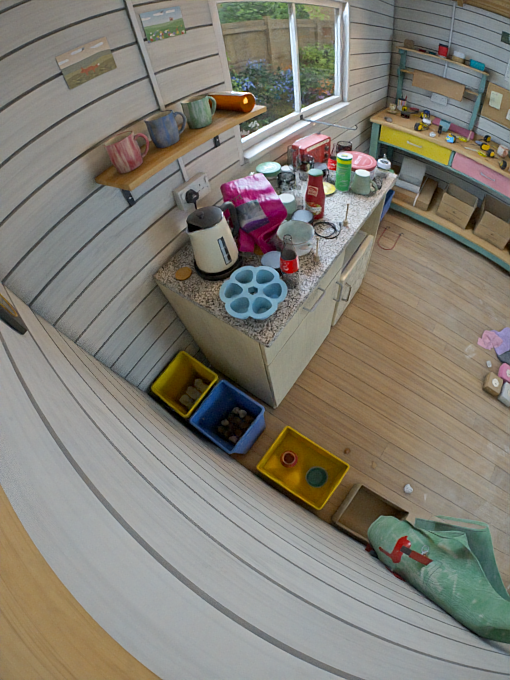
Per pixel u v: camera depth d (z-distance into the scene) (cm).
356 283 174.2
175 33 44.8
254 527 41.8
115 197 70.7
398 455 143.2
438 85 129.2
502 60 79.1
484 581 35.8
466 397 150.4
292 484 144.4
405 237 214.1
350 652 13.9
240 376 149.0
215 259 88.9
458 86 118.9
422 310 181.5
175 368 143.6
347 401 161.5
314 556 44.5
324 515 134.9
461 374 157.4
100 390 55.8
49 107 37.9
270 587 21.8
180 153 59.5
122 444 35.6
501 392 143.3
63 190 55.7
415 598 44.8
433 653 16.3
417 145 153.3
